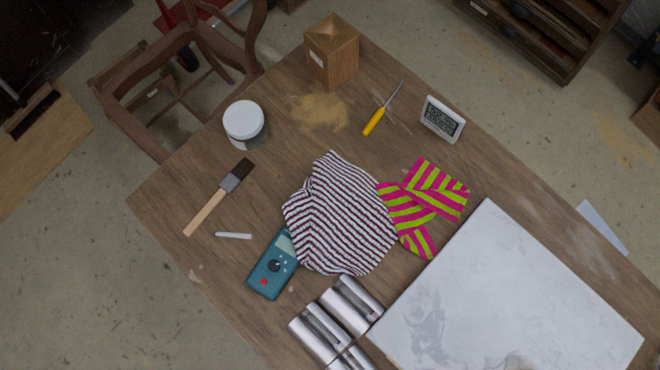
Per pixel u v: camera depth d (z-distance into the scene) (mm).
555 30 1604
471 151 965
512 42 1834
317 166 923
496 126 1809
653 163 1746
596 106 1837
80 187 1754
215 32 1431
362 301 861
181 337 1559
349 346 840
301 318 844
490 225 869
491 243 857
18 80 1773
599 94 1857
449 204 919
